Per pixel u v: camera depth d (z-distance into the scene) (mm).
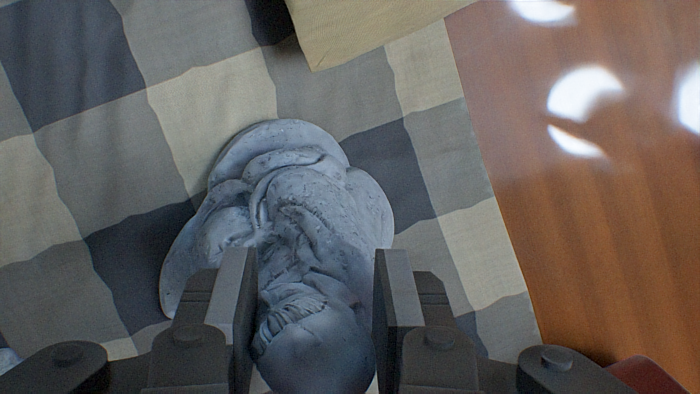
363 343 157
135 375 132
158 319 244
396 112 238
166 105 229
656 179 256
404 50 234
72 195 232
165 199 236
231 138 234
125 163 232
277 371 152
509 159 247
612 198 255
